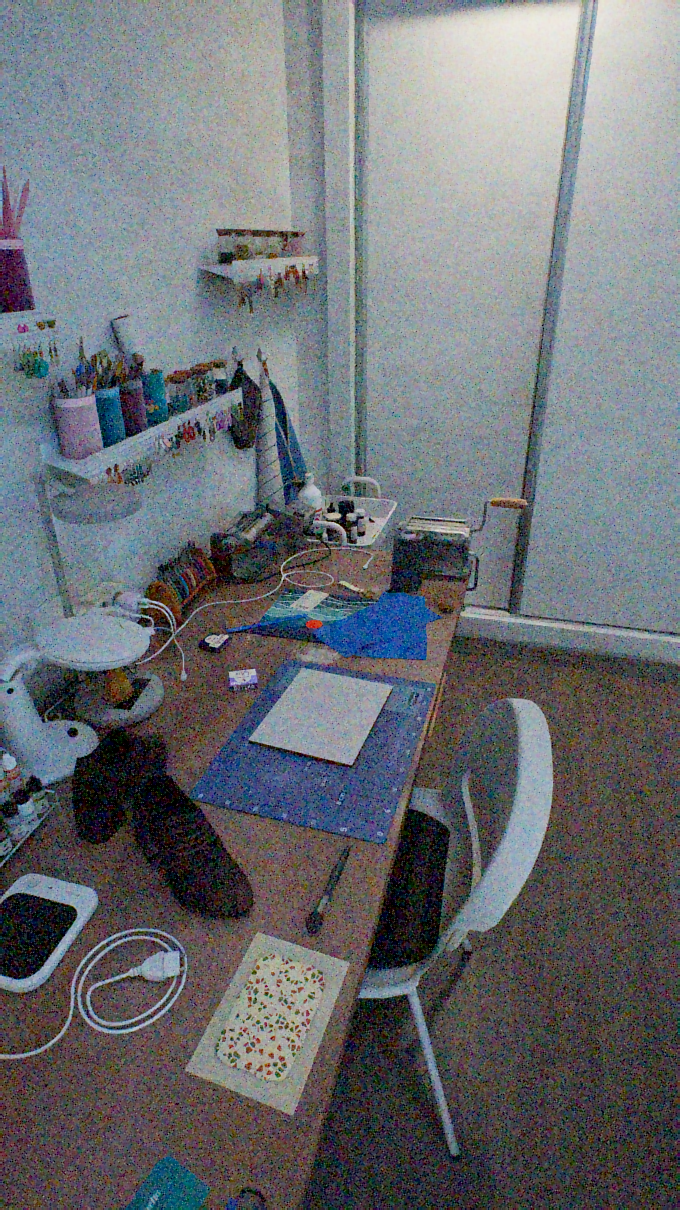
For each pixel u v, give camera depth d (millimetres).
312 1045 765
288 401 2487
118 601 1461
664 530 2448
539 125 2049
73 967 852
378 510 2498
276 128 2104
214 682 1407
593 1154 1289
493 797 1215
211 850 924
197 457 1863
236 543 1779
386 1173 1267
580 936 1695
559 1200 1228
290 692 1353
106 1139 687
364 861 994
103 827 1020
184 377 1590
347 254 2294
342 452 2618
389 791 1116
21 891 931
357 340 2479
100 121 1318
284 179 2211
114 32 1326
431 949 1150
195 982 833
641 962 1632
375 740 1231
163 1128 695
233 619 1644
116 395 1328
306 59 2087
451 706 2544
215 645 1507
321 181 2227
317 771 1160
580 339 2245
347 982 831
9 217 1021
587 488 2457
